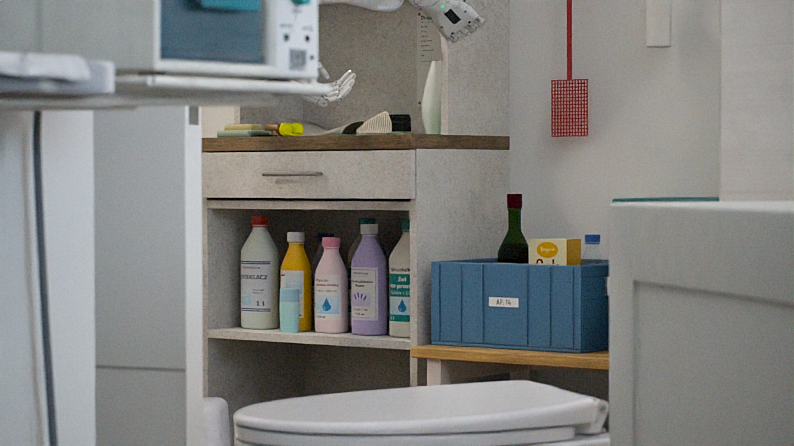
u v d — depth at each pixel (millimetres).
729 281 2099
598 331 4007
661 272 2295
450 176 4285
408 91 4614
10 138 2274
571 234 4368
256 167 4428
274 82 1995
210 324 4556
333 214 4753
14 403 2282
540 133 4411
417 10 4594
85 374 2368
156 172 2584
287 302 4437
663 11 4153
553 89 4388
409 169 4177
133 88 1993
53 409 2290
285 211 4756
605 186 4314
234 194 4468
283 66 2021
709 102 4161
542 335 4010
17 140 2282
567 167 4371
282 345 4752
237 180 4462
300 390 4805
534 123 4420
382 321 4356
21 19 1987
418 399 2721
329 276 4418
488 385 2830
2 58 1726
